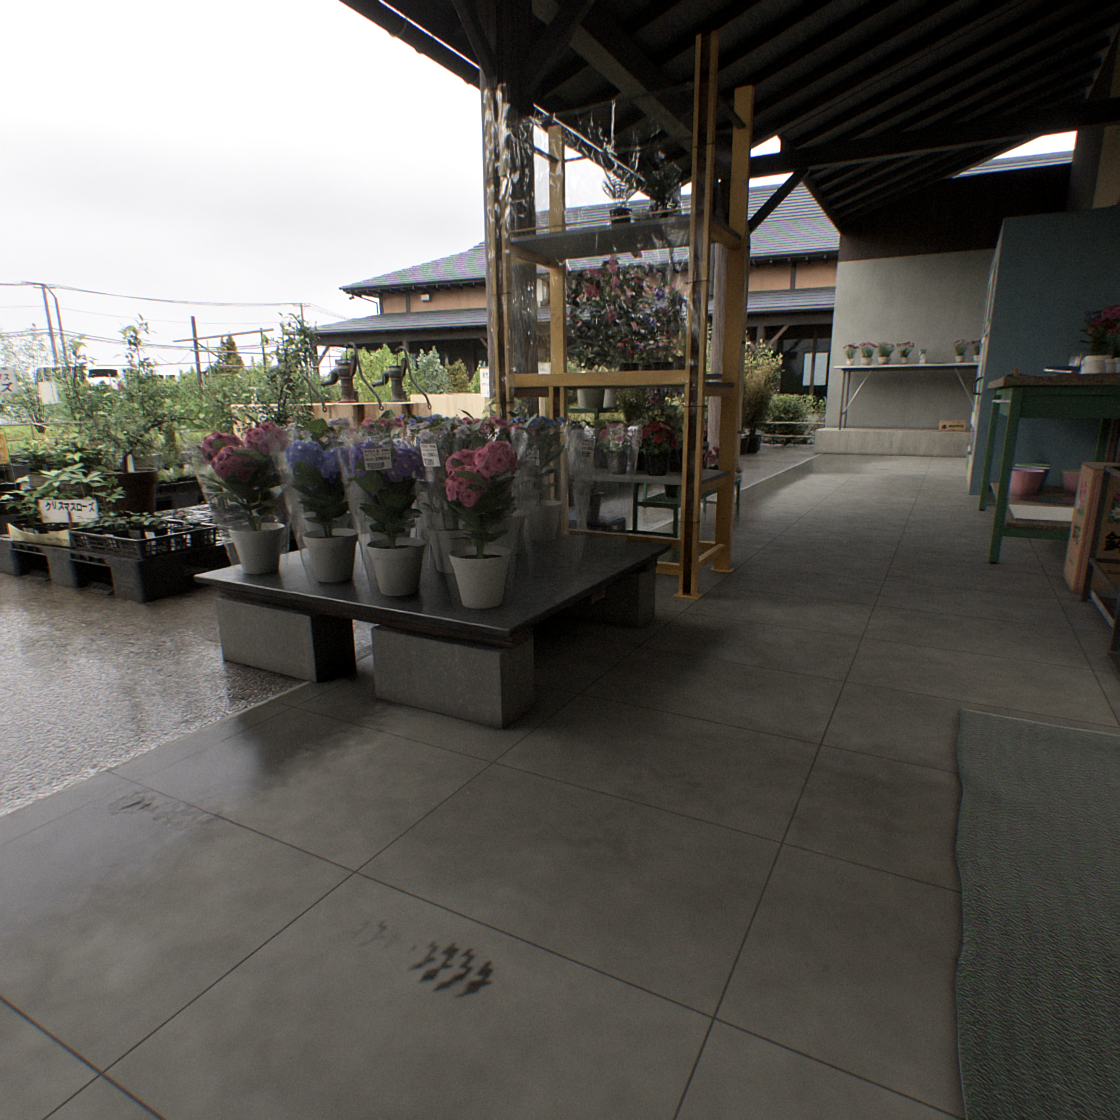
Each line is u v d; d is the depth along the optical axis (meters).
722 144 5.646
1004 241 4.491
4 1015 0.889
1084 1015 0.872
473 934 1.018
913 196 8.810
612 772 1.453
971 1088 0.777
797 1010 0.889
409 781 1.424
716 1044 0.843
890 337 9.259
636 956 0.976
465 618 1.616
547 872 1.149
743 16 4.203
